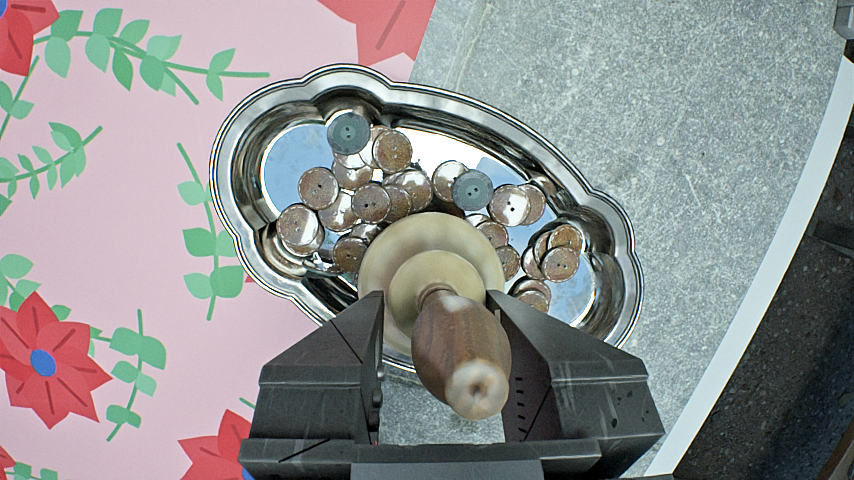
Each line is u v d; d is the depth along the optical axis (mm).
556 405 102
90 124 271
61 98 266
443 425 335
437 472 87
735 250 311
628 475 357
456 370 85
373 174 282
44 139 271
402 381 325
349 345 121
